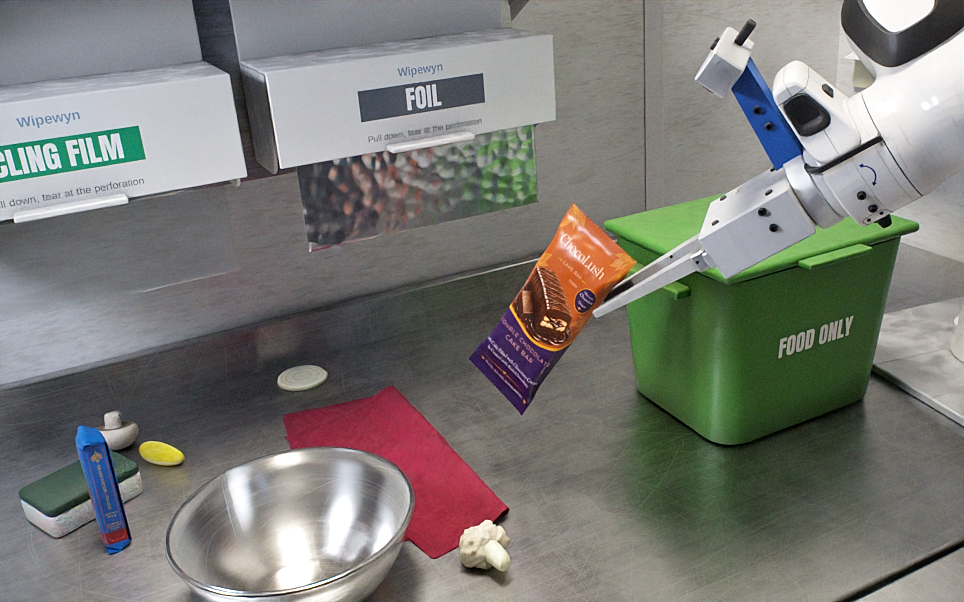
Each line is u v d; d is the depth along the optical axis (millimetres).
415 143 915
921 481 864
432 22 1019
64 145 778
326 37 971
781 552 784
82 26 864
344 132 895
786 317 892
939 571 732
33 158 770
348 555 810
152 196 945
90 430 828
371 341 1229
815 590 739
